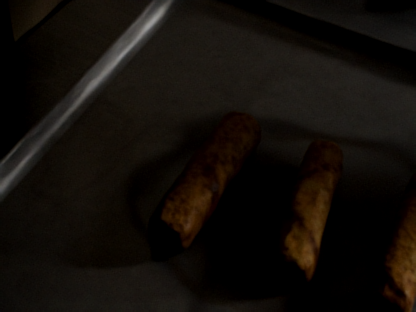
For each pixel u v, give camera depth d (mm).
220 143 590
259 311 540
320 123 639
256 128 604
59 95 657
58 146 620
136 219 582
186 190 563
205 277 555
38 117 642
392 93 659
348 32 682
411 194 567
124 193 595
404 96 657
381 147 625
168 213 552
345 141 628
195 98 652
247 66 674
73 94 638
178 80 663
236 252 567
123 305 541
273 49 686
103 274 555
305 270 536
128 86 658
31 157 610
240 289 550
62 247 567
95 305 541
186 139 627
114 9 718
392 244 543
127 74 666
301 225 550
